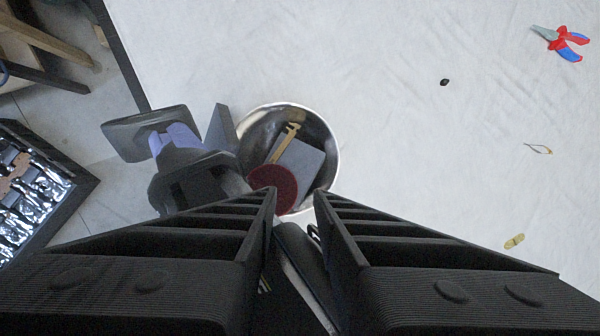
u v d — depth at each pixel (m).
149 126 0.230
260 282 0.076
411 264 0.053
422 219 0.638
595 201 0.700
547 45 0.598
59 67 1.111
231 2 0.495
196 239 0.051
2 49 0.884
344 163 0.584
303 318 0.065
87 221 1.242
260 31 0.511
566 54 0.593
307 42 0.526
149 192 0.129
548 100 0.625
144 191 1.252
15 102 1.114
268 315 0.067
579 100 0.636
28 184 1.045
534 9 0.578
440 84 0.578
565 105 0.634
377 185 0.605
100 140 1.185
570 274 0.736
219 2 0.492
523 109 0.620
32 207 1.074
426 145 0.603
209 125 0.489
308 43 0.527
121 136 0.230
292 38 0.521
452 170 0.624
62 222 1.202
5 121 1.076
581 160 0.670
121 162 1.214
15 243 1.090
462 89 0.590
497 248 0.685
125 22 0.477
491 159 0.633
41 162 1.036
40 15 1.068
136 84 0.501
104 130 0.226
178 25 0.490
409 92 0.574
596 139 0.664
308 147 0.491
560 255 0.718
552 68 0.611
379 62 0.553
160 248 0.051
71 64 1.114
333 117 0.562
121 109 1.173
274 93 0.536
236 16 0.500
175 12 0.485
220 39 0.504
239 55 0.514
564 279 0.736
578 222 0.706
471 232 0.665
